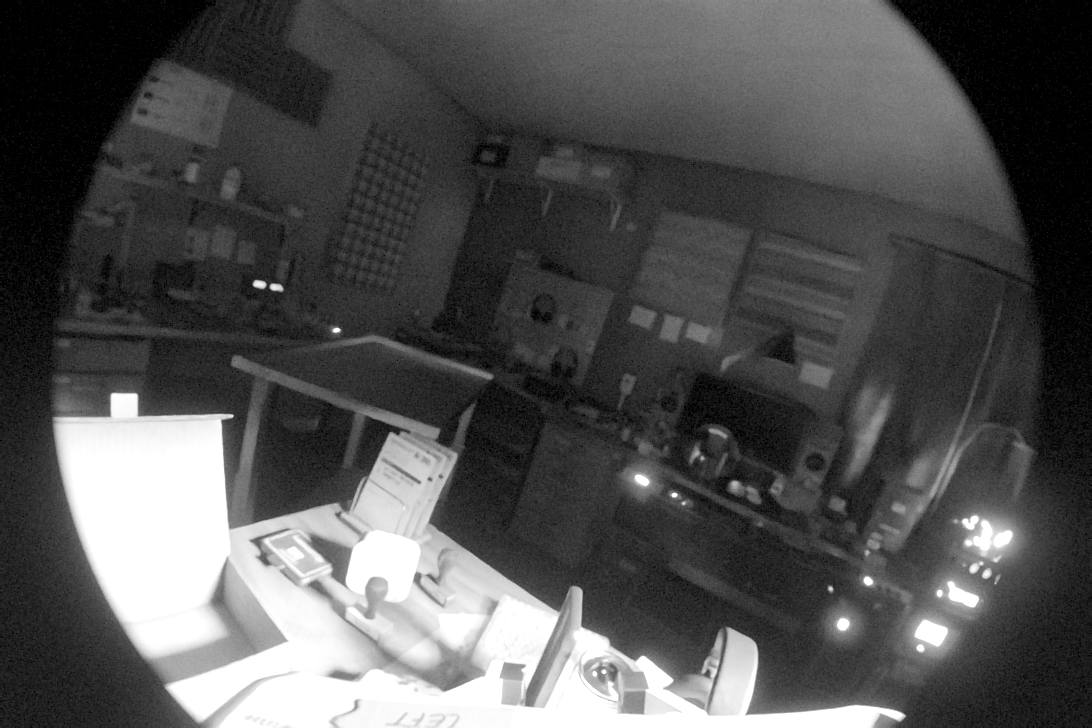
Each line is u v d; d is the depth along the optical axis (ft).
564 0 5.063
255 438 3.850
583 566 7.757
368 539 1.792
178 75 5.006
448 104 9.341
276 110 6.452
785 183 7.792
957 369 6.352
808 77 4.882
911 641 5.170
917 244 6.612
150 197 5.379
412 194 9.210
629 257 9.193
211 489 1.443
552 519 7.663
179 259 6.038
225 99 5.735
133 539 1.188
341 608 1.696
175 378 5.716
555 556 7.731
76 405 3.932
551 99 8.073
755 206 8.045
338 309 8.890
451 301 11.421
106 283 4.440
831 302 7.246
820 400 7.466
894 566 5.438
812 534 5.806
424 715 0.360
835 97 5.031
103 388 4.104
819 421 6.816
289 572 1.733
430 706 0.375
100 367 4.105
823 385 7.447
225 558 1.450
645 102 7.041
